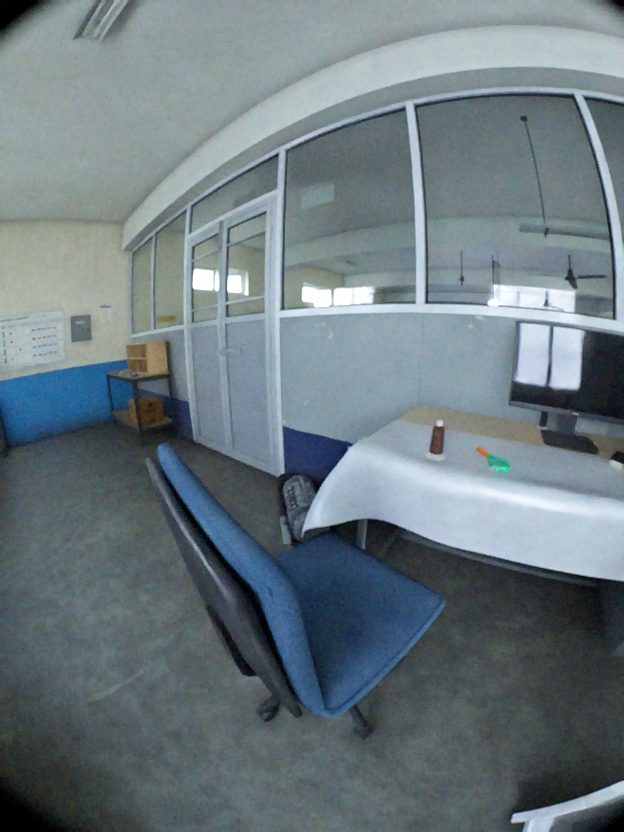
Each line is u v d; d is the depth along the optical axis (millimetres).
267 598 213
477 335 1215
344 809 265
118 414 3268
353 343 1611
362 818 231
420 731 504
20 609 641
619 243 694
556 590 953
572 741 270
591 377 742
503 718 471
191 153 1904
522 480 604
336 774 384
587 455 720
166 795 219
